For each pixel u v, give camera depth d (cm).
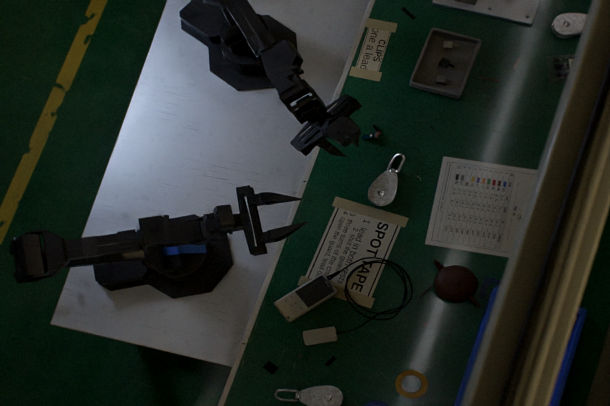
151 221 173.2
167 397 261.9
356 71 194.9
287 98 161.9
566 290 66.0
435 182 188.3
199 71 213.6
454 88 191.6
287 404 180.7
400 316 182.8
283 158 207.4
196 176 208.0
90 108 283.4
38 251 170.4
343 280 185.2
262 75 211.2
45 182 279.1
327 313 184.1
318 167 190.9
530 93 190.9
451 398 178.5
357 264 185.7
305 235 188.0
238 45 201.4
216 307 201.0
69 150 280.8
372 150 190.9
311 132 172.1
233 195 206.4
